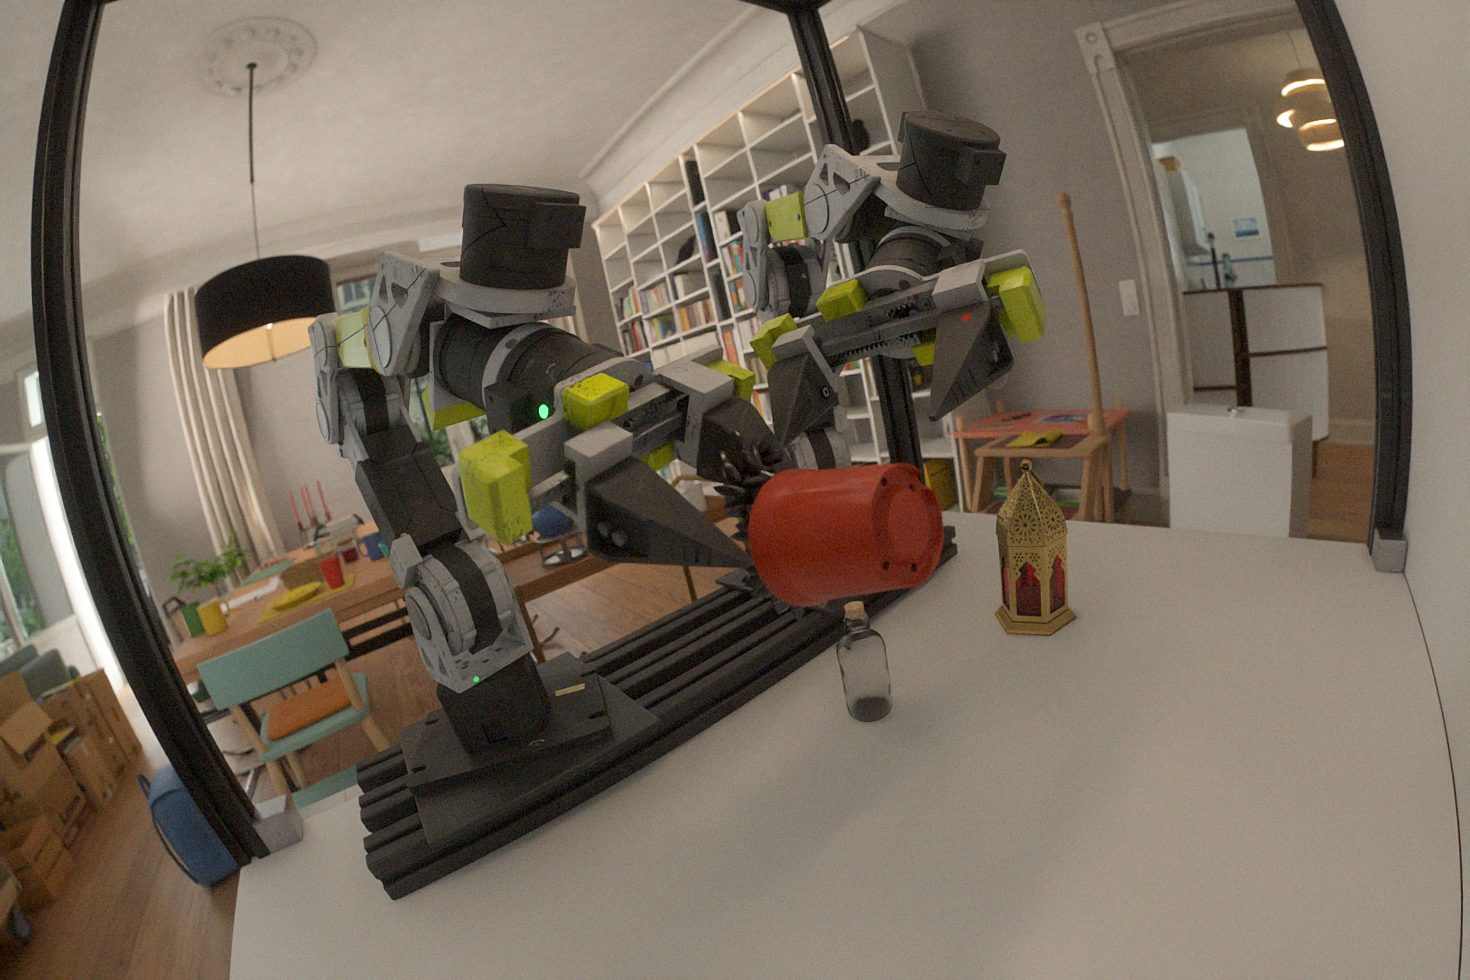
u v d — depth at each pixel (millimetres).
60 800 1024
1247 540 521
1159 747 308
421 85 2540
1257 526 992
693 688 476
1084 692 393
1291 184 2223
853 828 331
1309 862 172
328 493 4063
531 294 233
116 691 2790
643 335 4693
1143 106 2790
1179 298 1988
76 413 232
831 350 308
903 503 183
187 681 1040
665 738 451
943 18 2181
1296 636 343
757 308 567
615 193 5080
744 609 616
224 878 1073
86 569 244
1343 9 200
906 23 2341
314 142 2566
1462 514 199
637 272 4500
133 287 2645
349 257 4047
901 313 284
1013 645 488
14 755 828
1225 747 280
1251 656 349
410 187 3878
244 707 1258
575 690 478
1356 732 226
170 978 635
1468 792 120
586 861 340
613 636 2571
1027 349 2631
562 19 2401
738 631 579
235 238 3131
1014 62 2043
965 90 2301
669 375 251
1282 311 1965
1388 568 347
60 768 1119
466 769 379
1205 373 2295
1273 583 425
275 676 873
